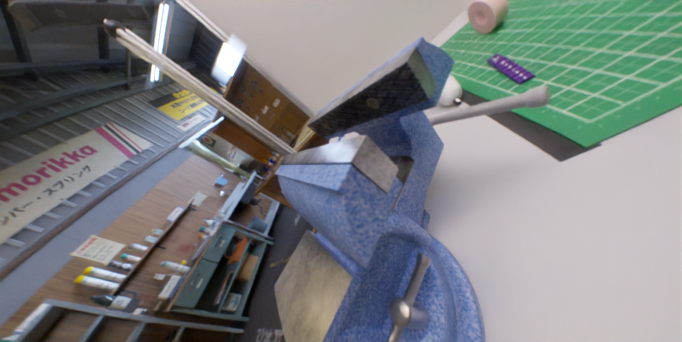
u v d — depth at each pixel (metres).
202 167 2.719
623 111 0.117
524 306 0.109
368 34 0.494
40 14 0.164
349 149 0.065
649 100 0.108
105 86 2.065
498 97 0.212
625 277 0.085
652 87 0.110
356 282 0.098
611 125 0.119
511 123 0.185
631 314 0.077
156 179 2.183
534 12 0.242
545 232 0.121
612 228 0.097
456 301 0.122
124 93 2.352
